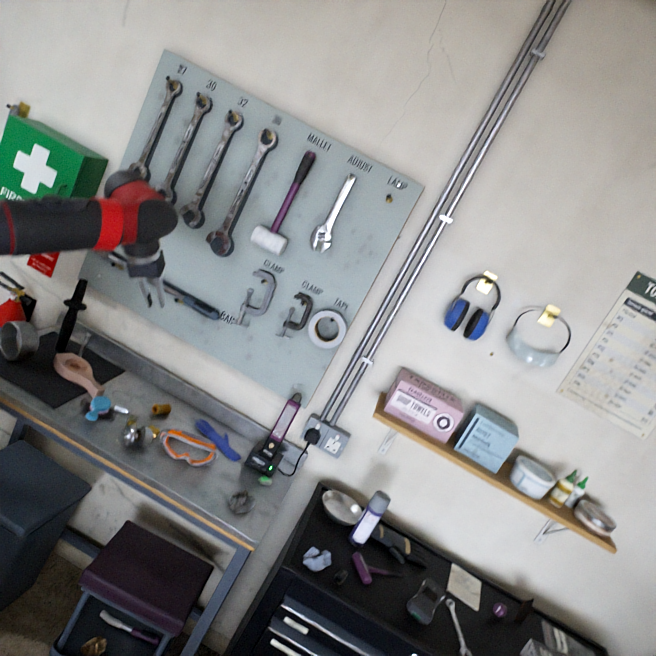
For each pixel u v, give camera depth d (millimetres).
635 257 1588
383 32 1597
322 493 1812
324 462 1893
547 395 1709
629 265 1595
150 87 1719
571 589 1816
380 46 1605
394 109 1632
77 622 1872
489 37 1549
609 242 1593
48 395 1586
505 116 1562
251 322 1807
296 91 1673
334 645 1431
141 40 1730
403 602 1520
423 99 1611
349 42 1619
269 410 1893
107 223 980
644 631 1798
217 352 1850
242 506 1529
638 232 1574
